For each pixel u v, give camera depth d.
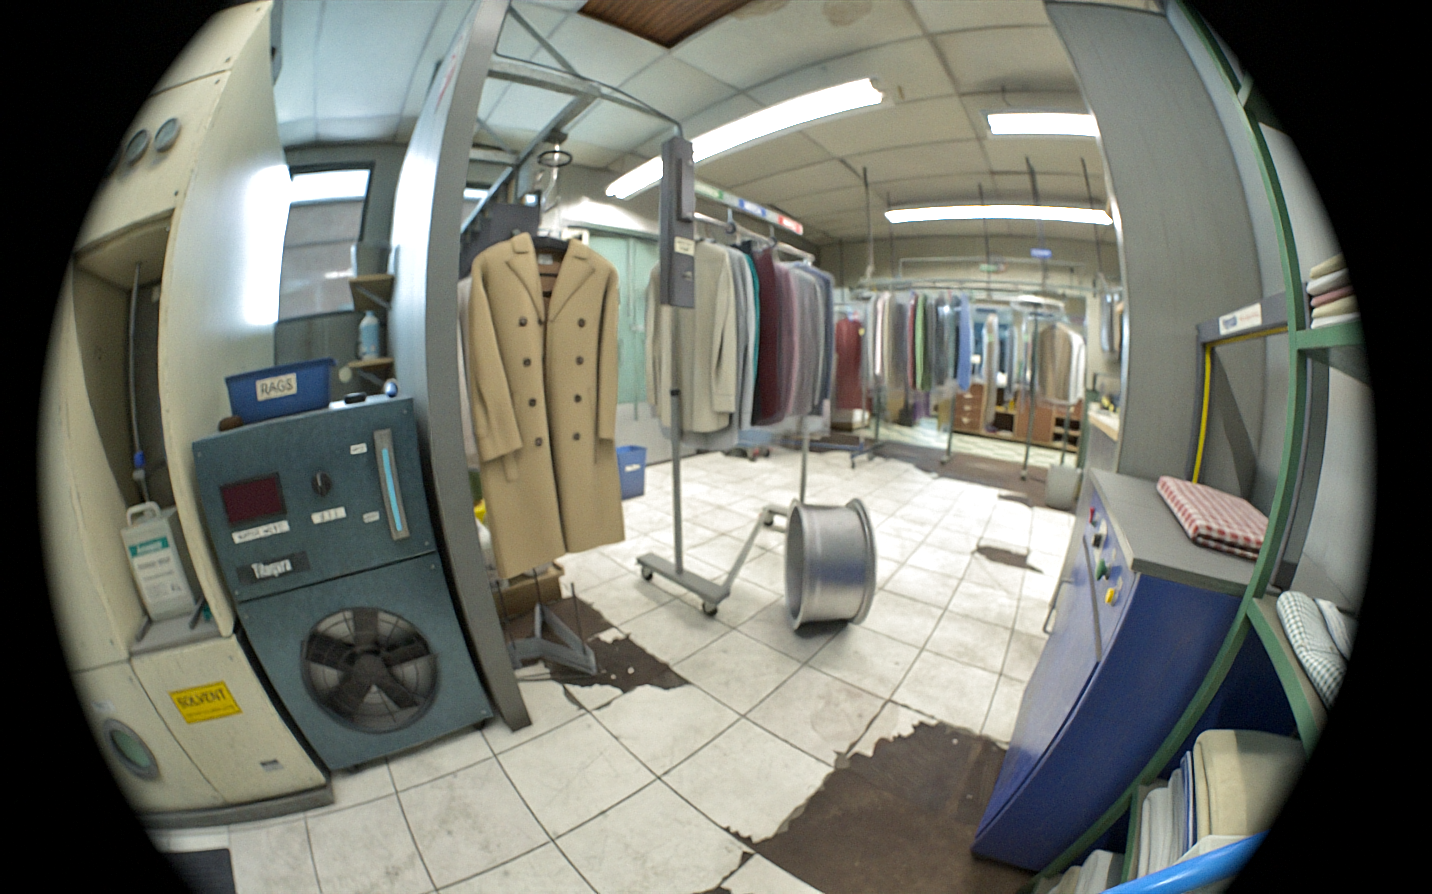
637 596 1.779
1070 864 0.306
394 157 1.759
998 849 0.440
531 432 1.174
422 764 0.765
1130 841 0.163
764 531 2.488
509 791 0.760
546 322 1.200
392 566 0.740
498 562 1.172
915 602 1.639
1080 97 0.949
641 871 0.592
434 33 0.867
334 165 1.470
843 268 5.324
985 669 1.148
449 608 0.852
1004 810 0.449
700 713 1.112
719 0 1.073
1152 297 0.540
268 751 0.417
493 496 1.136
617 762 0.912
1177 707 0.239
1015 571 1.780
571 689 1.185
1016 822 0.423
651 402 1.720
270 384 0.562
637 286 3.616
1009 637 1.287
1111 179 0.513
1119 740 0.308
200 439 0.370
